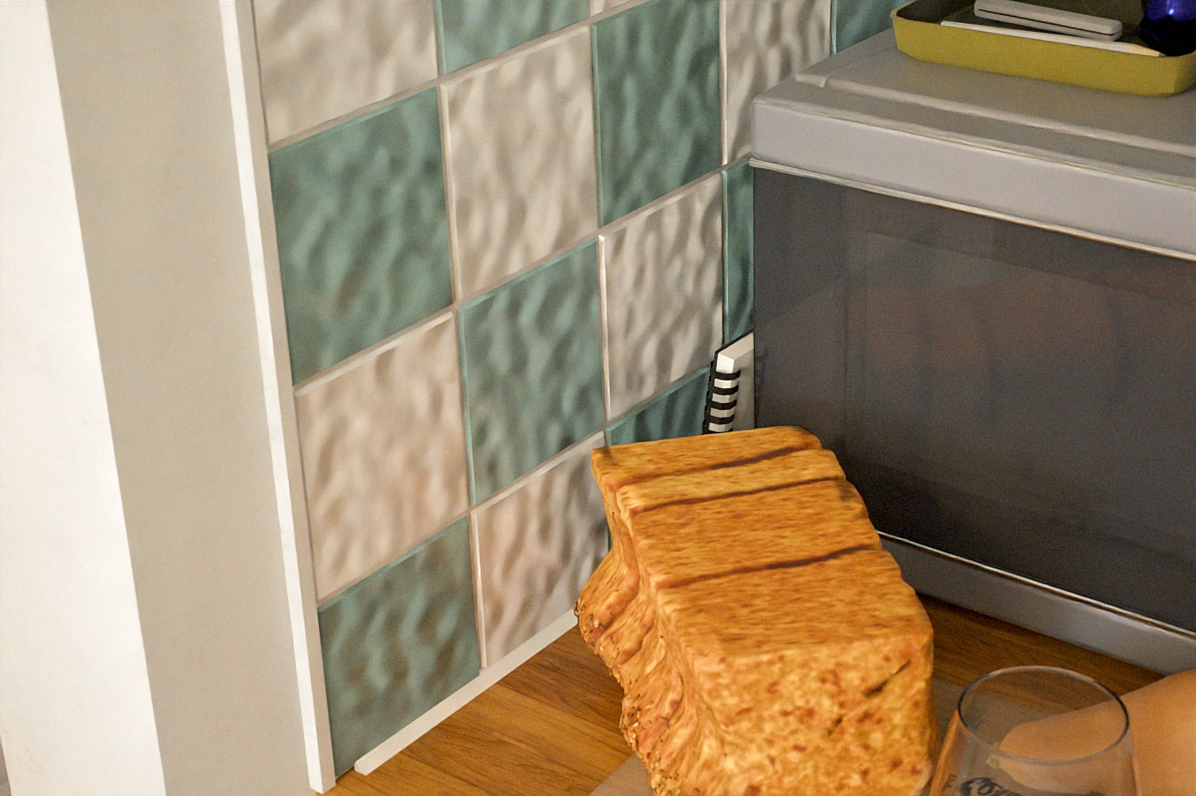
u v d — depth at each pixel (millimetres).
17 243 796
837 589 869
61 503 845
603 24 975
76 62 749
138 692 862
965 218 960
